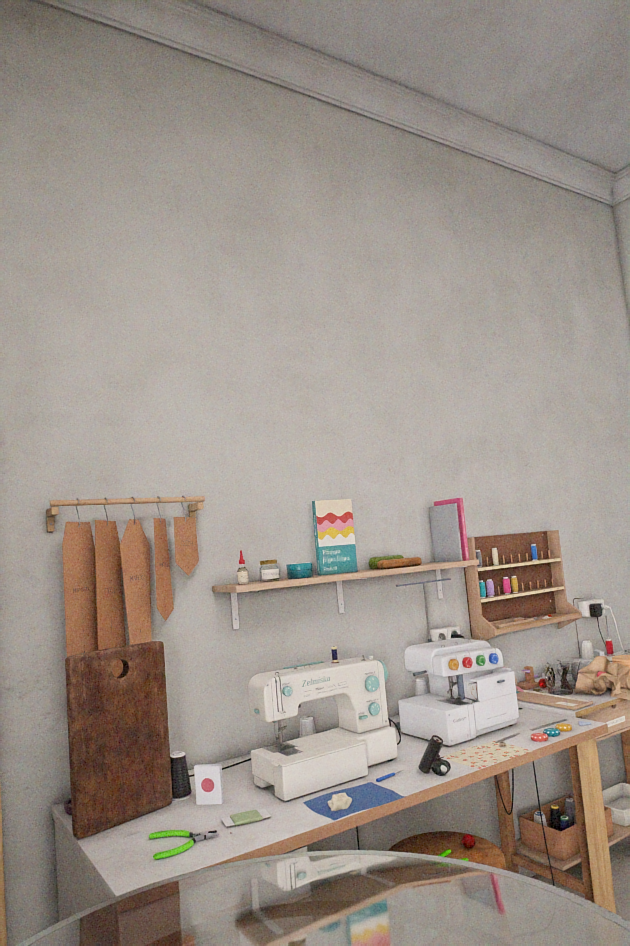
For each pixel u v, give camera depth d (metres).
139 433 1.961
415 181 2.749
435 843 1.889
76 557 1.734
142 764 1.588
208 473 2.064
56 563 1.786
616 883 2.453
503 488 2.781
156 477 1.971
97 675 1.538
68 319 1.893
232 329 2.180
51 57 1.970
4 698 1.673
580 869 2.579
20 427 1.783
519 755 1.787
